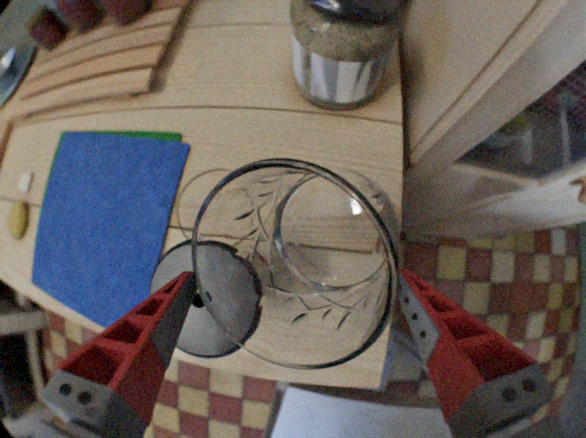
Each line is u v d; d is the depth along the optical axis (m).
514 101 0.167
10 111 0.336
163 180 0.288
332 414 0.306
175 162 0.292
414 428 0.297
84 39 0.315
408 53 0.361
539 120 0.375
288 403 0.310
